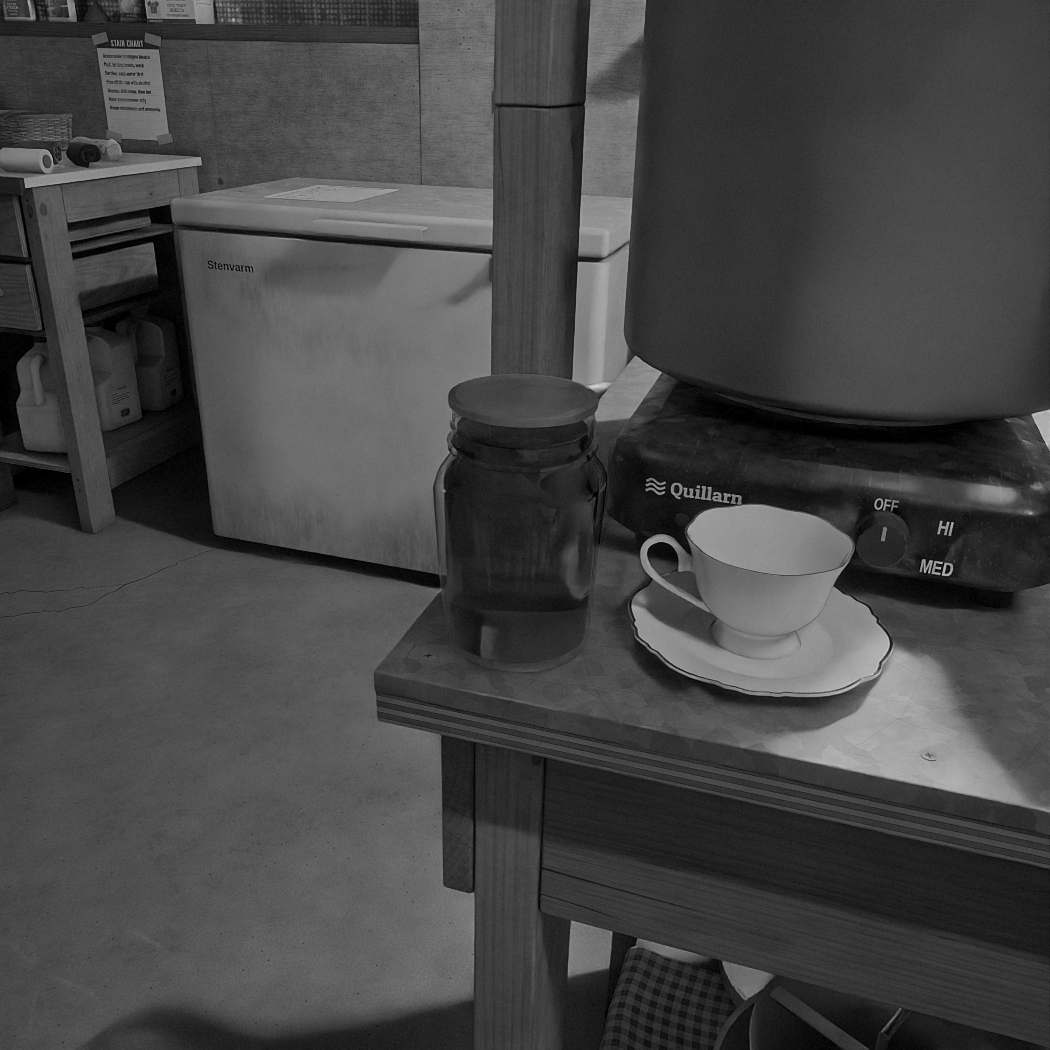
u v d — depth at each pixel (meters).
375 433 2.196
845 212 0.509
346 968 1.339
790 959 0.497
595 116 2.375
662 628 0.488
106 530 2.563
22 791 1.645
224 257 2.135
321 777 1.696
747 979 1.037
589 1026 1.267
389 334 2.088
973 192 0.494
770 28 0.498
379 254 2.022
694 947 0.513
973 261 0.508
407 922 1.413
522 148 0.618
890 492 0.511
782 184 0.519
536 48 0.592
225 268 2.145
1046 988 0.457
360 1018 1.269
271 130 2.640
